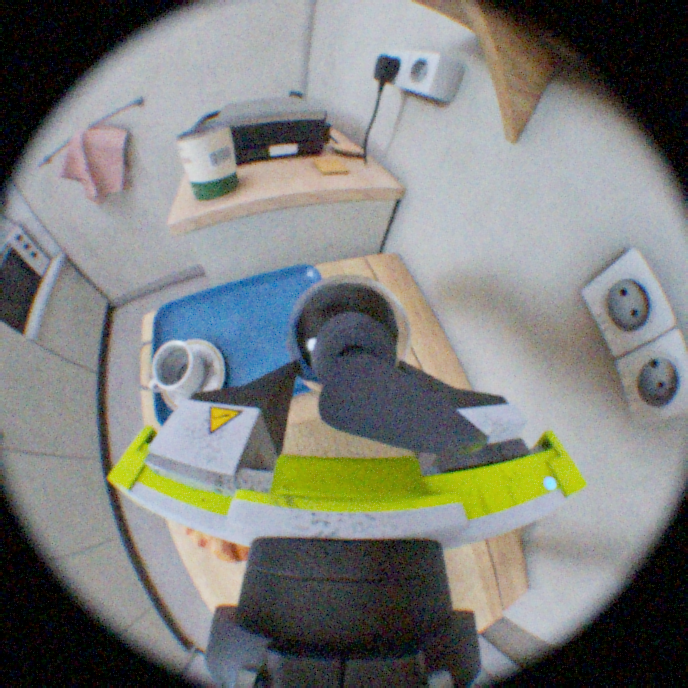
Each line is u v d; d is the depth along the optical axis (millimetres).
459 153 201
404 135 269
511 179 158
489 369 282
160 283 1112
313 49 332
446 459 65
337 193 302
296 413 279
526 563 190
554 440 62
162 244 904
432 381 102
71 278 593
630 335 73
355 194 313
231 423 68
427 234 328
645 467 58
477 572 192
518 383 234
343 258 458
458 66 108
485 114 136
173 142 500
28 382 276
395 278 396
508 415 68
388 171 353
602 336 118
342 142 405
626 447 86
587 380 139
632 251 58
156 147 474
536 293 184
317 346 73
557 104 62
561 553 129
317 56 340
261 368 294
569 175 98
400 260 419
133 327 1008
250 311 328
